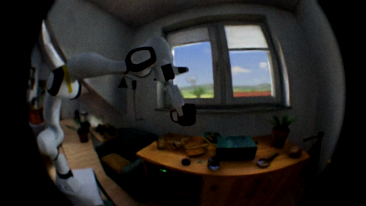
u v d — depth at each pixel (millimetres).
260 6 632
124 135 823
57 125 141
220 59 948
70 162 432
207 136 718
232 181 322
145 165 542
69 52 400
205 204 347
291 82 555
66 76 163
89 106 1987
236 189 304
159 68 320
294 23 452
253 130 687
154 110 1039
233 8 763
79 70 199
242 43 833
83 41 533
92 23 564
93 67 237
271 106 719
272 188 210
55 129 126
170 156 521
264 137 607
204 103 968
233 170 342
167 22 1051
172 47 1108
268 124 637
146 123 1077
